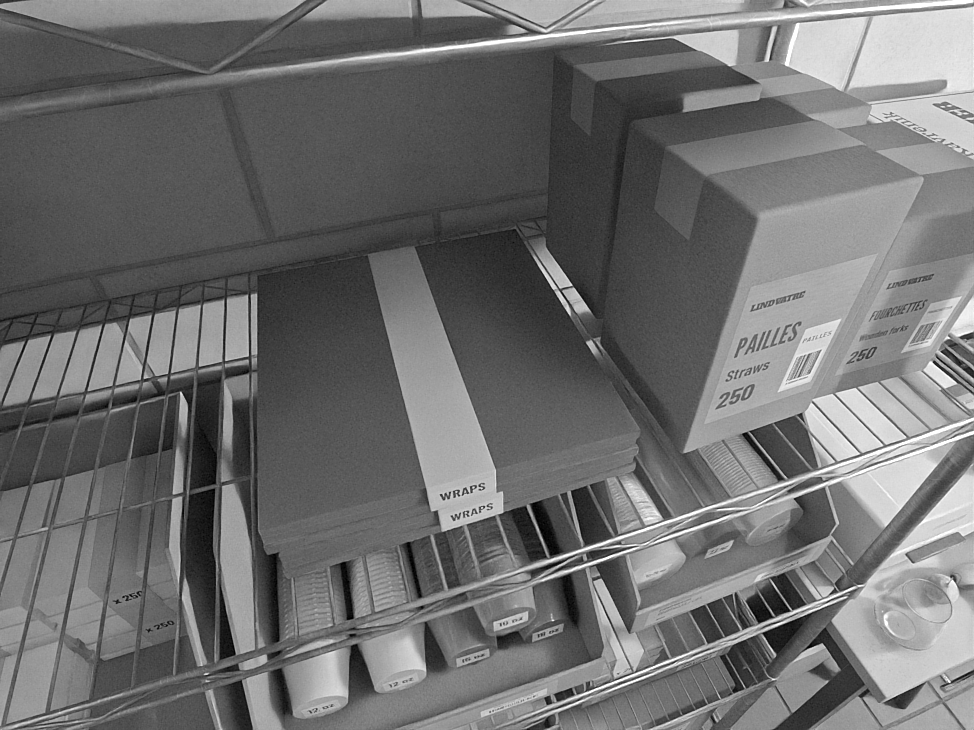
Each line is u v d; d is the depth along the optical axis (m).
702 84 0.491
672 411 0.483
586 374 0.479
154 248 0.651
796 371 0.466
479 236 0.635
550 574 0.445
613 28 0.186
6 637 0.635
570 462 0.438
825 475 0.488
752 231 0.342
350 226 0.714
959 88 0.875
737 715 1.202
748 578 0.759
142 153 0.584
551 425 0.441
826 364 0.477
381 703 0.687
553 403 0.457
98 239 0.624
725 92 0.486
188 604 0.575
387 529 0.418
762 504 0.485
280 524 0.383
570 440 0.430
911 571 1.002
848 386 0.534
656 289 0.460
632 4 0.641
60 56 0.510
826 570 0.990
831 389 0.528
